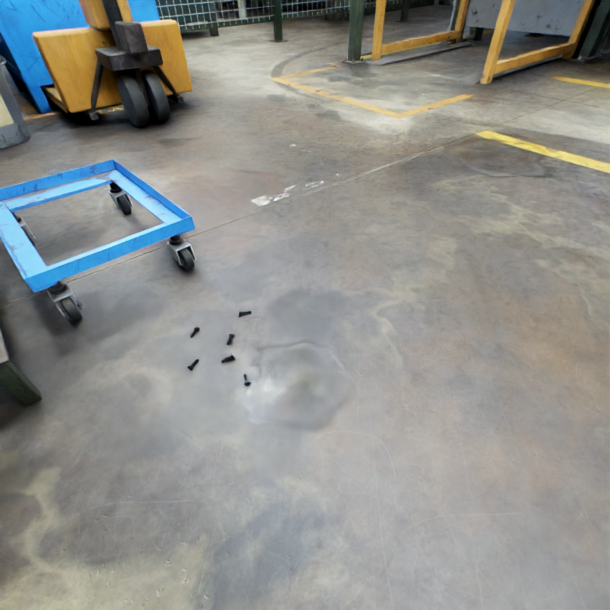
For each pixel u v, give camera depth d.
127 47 1.303
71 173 0.944
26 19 1.521
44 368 0.649
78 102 1.482
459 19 2.531
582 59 2.142
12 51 1.549
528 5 2.252
